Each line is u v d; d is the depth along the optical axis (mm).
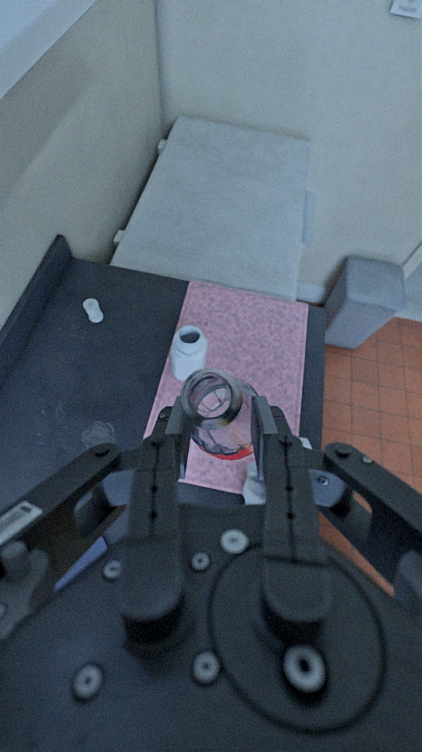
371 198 1286
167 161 980
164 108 1141
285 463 99
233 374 619
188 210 891
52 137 589
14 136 500
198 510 84
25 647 54
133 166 991
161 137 1197
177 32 956
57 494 87
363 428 1560
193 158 998
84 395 580
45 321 640
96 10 642
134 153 978
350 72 963
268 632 55
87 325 644
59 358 608
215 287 709
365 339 1654
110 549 73
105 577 65
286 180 988
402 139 1088
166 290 700
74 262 713
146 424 566
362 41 900
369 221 1375
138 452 114
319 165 1212
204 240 846
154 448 108
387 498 84
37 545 80
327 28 891
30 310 606
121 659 52
